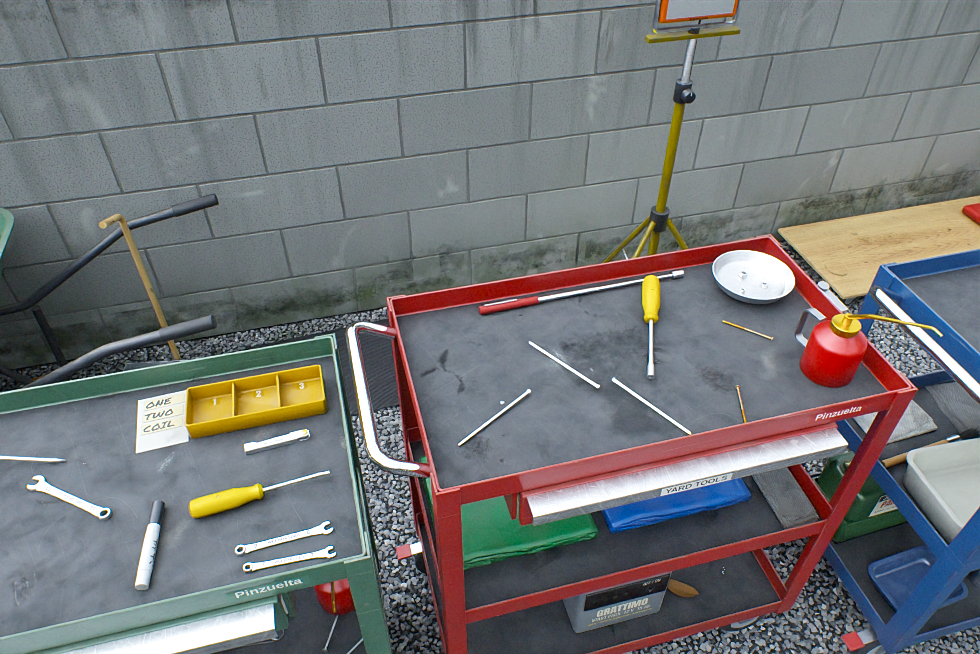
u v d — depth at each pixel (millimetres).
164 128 1977
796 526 1391
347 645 1230
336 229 2324
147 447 1091
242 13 1840
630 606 1532
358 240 2373
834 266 2621
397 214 2346
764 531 1392
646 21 2133
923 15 2365
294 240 2311
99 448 1091
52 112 1878
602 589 1446
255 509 1013
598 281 1384
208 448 1091
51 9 1731
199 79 1918
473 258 2544
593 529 1367
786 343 1260
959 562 1297
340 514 1007
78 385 1146
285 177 2162
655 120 2364
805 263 2787
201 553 963
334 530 988
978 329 1287
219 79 1931
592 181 2459
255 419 1110
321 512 1009
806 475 1443
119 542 975
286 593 945
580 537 1365
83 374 2352
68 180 2003
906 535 1737
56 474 1056
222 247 2261
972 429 1572
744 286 1367
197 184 2110
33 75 1810
